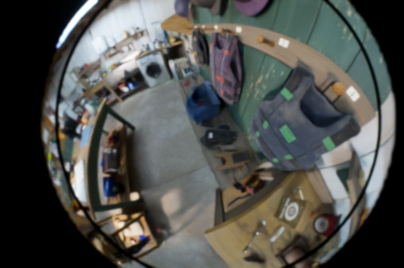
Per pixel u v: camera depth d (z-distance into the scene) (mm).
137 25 949
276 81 310
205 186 932
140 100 1734
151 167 1004
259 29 227
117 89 1639
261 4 125
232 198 735
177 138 1265
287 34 169
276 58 244
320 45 105
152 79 1826
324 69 122
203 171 1033
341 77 87
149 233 399
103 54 841
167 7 963
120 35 824
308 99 178
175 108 1575
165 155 1117
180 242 478
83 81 690
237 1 148
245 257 102
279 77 288
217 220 263
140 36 1200
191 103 932
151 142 1207
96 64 849
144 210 653
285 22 146
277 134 266
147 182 881
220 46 445
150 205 714
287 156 249
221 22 380
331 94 129
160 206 733
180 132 1319
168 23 624
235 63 431
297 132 187
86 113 463
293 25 133
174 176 975
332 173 162
